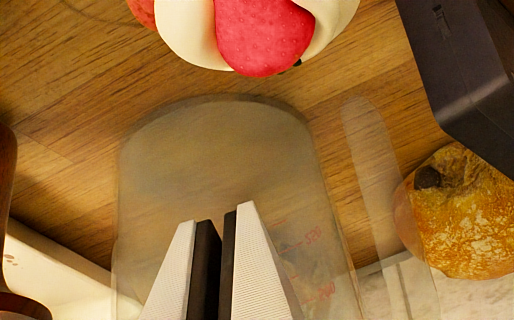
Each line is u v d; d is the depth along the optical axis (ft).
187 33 0.640
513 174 0.959
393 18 0.998
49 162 1.171
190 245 0.283
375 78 1.107
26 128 1.087
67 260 1.353
